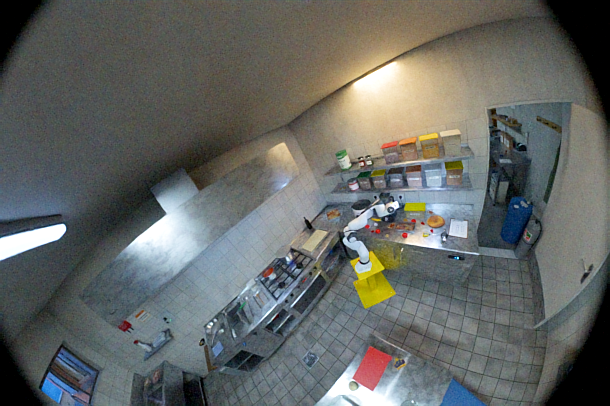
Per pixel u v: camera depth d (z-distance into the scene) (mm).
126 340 798
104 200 495
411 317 1195
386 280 1811
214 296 1672
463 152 793
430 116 962
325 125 1918
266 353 1417
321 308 1972
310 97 1347
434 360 653
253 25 245
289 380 1136
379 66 985
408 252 1375
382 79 1057
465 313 799
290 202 2461
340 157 1833
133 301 534
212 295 1656
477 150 767
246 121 1120
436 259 1115
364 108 1398
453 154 853
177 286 1387
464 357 467
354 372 612
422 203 1457
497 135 1279
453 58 500
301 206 2610
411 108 1051
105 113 185
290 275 1839
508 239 845
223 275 1773
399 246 1435
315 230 2458
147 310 1097
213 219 912
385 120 1323
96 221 553
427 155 1047
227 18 187
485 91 458
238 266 1912
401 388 375
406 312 1283
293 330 1809
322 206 2954
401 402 296
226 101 621
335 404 450
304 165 2641
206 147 1127
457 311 883
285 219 2404
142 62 161
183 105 435
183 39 181
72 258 460
